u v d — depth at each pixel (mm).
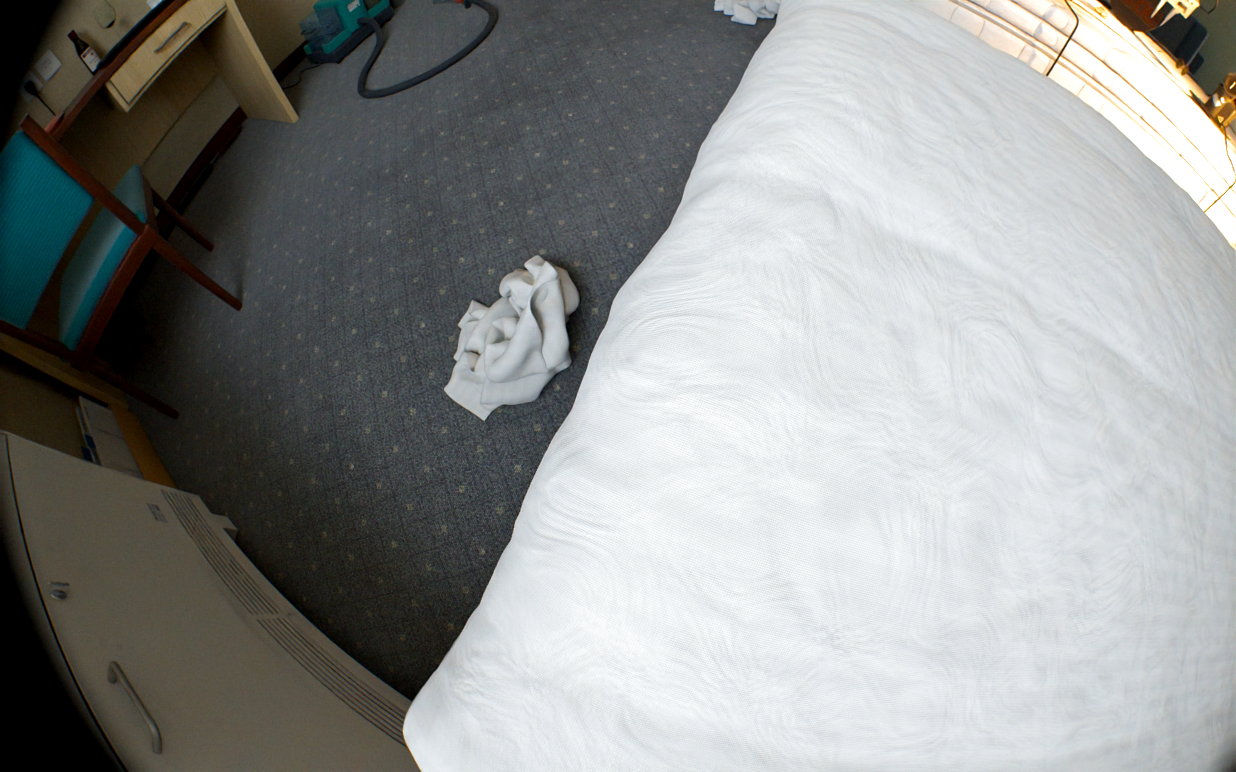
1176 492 220
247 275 922
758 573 206
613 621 194
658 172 1066
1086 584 200
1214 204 534
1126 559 201
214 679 227
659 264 301
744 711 180
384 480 758
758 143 327
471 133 1114
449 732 170
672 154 1092
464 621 669
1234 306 321
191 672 202
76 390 517
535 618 204
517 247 969
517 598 217
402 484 759
